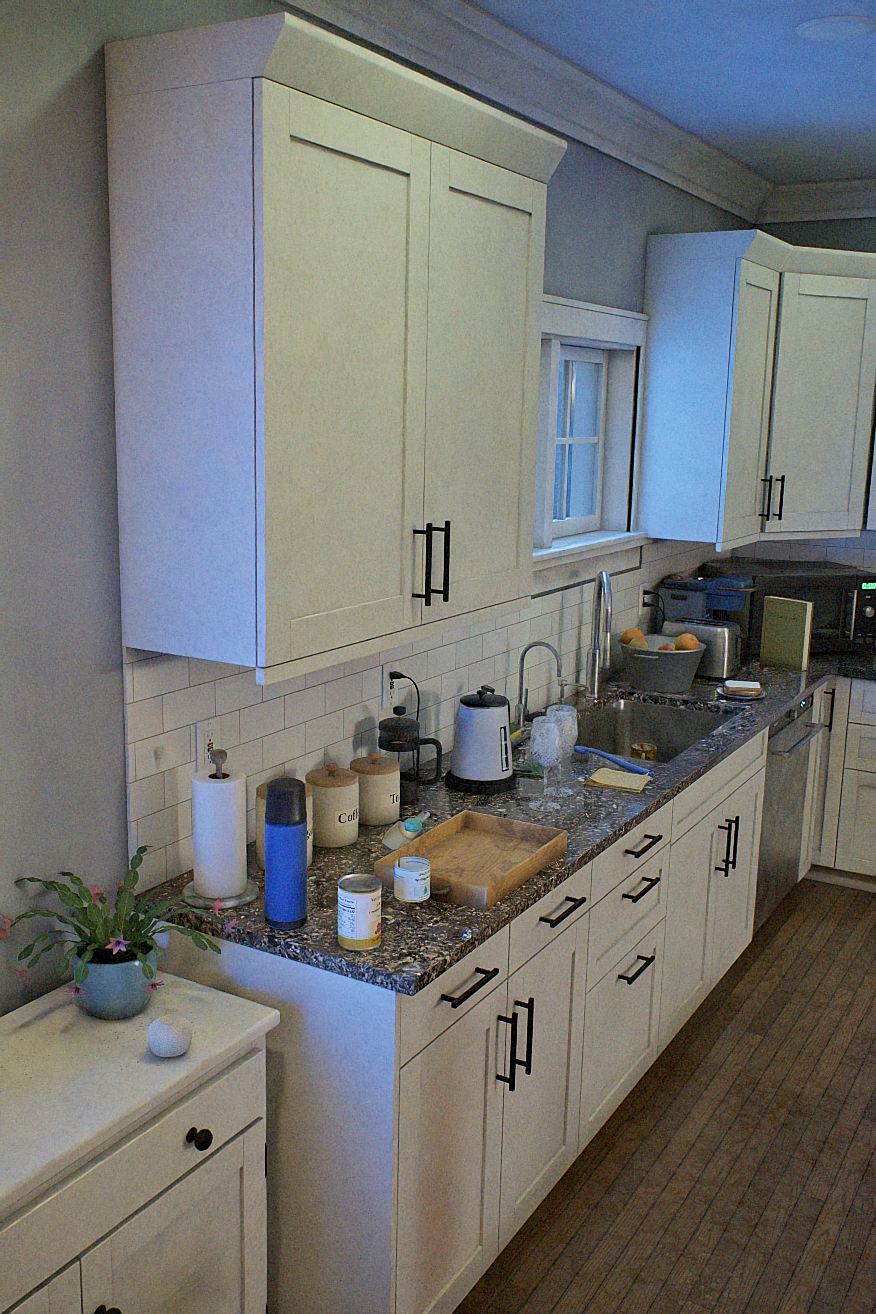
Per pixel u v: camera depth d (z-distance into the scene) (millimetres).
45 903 2150
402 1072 2096
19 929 2106
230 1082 2008
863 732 4621
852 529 4743
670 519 4262
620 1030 3076
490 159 2513
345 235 2134
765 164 4560
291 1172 2231
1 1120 1765
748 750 3805
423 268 2349
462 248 2481
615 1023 3037
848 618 4779
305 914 2217
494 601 2773
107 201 2080
